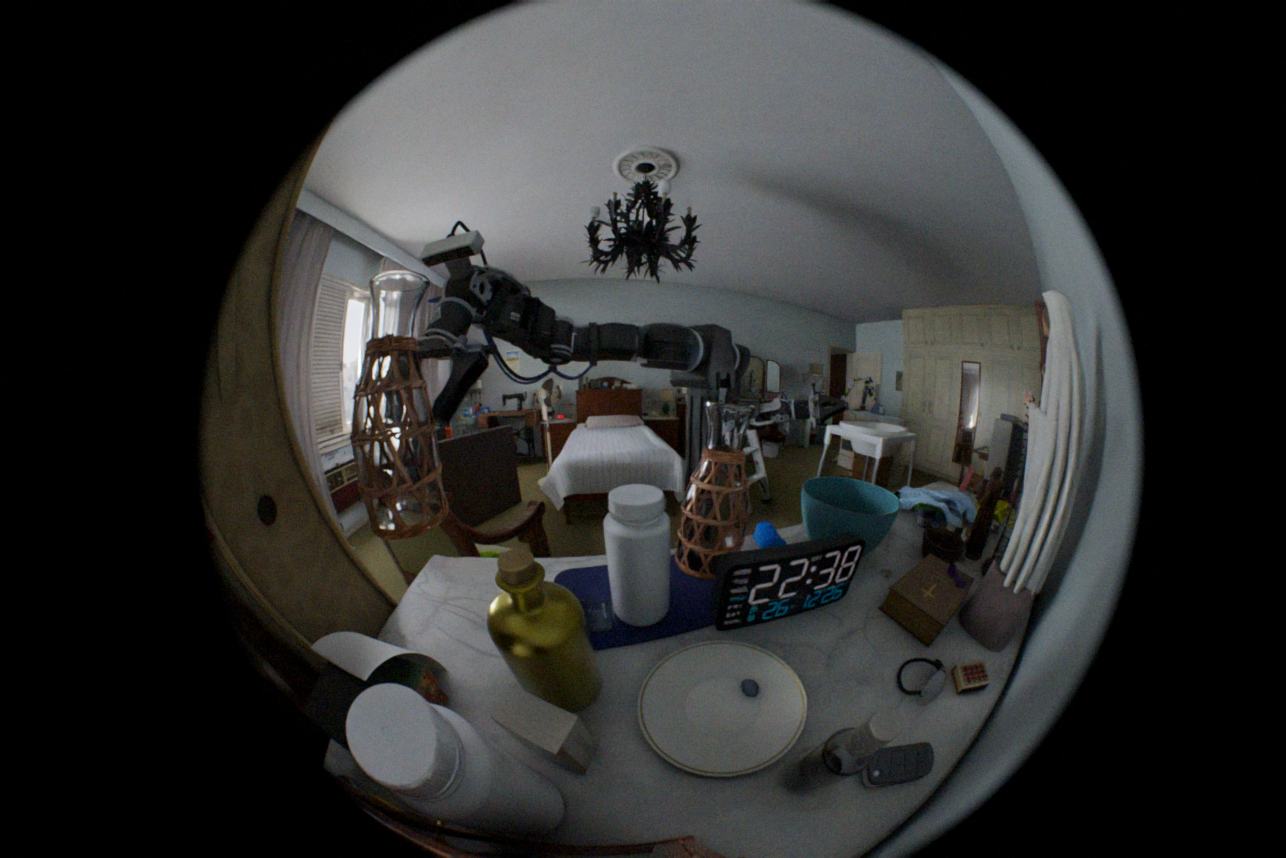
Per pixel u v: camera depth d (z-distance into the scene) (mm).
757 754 119
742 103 608
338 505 1084
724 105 647
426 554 575
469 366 229
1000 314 1503
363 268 1050
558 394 2780
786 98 491
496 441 2082
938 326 2683
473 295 261
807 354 4853
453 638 213
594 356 487
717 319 4266
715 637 276
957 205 648
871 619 260
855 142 652
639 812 73
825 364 5018
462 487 1740
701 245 2637
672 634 279
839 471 3491
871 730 60
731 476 358
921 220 1090
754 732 145
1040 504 102
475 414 3393
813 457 4249
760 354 4602
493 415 3333
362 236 752
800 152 933
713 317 4242
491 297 327
